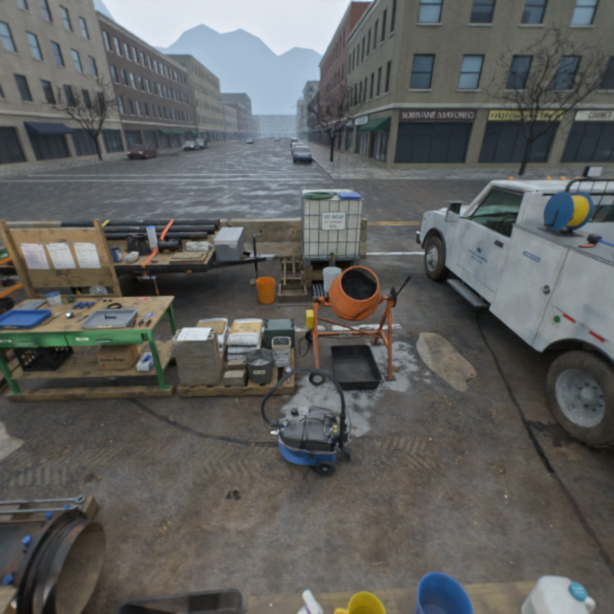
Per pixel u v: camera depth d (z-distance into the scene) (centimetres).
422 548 221.0
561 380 312.6
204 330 334.3
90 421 318.7
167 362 354.7
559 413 311.5
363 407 335.1
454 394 351.8
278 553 218.3
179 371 336.7
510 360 404.8
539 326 331.6
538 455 284.9
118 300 360.5
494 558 215.8
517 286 360.5
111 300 357.3
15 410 331.4
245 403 340.1
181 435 303.9
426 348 427.2
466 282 500.7
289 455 266.1
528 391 355.9
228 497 251.1
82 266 356.2
